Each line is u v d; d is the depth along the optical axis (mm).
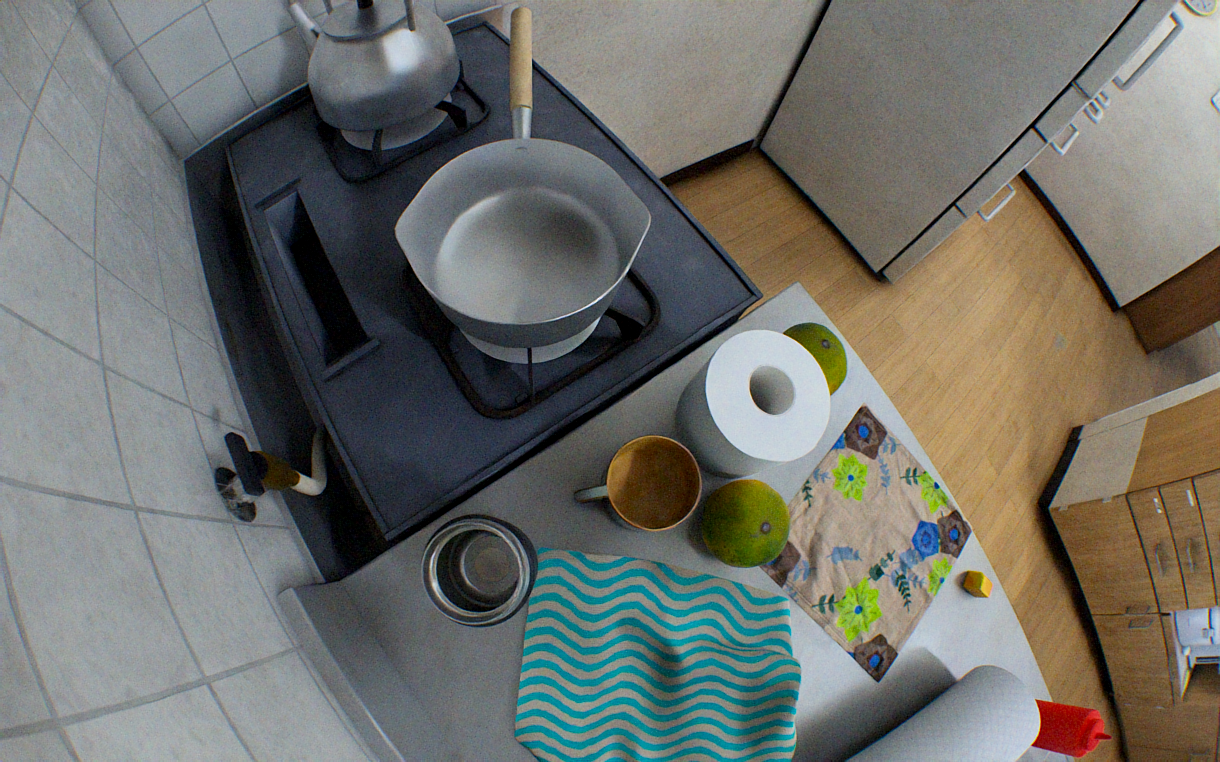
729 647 388
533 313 434
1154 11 285
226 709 171
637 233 404
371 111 459
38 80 155
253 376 471
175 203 443
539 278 446
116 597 144
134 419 229
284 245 547
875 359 1488
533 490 430
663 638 384
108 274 250
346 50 400
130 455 210
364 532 551
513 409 446
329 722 248
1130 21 361
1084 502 1123
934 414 1450
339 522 491
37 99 158
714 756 348
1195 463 680
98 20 246
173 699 140
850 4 988
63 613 105
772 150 1643
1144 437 1005
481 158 407
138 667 132
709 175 1654
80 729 78
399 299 478
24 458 118
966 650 409
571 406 460
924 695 391
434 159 539
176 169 480
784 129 1528
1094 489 1112
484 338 394
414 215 381
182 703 144
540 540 418
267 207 505
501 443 444
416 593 392
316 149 535
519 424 451
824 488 453
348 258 488
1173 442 833
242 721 175
